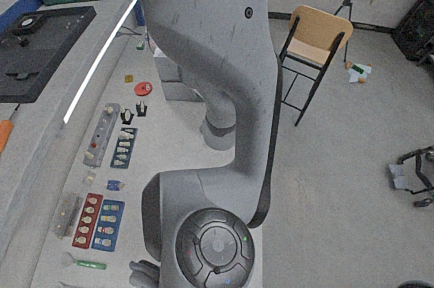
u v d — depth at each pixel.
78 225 0.605
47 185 0.604
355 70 2.141
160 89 0.900
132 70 0.970
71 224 0.593
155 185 0.222
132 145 0.746
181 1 0.118
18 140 0.246
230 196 0.233
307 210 1.423
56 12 0.397
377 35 2.590
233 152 0.741
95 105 0.855
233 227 0.160
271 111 0.200
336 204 1.437
